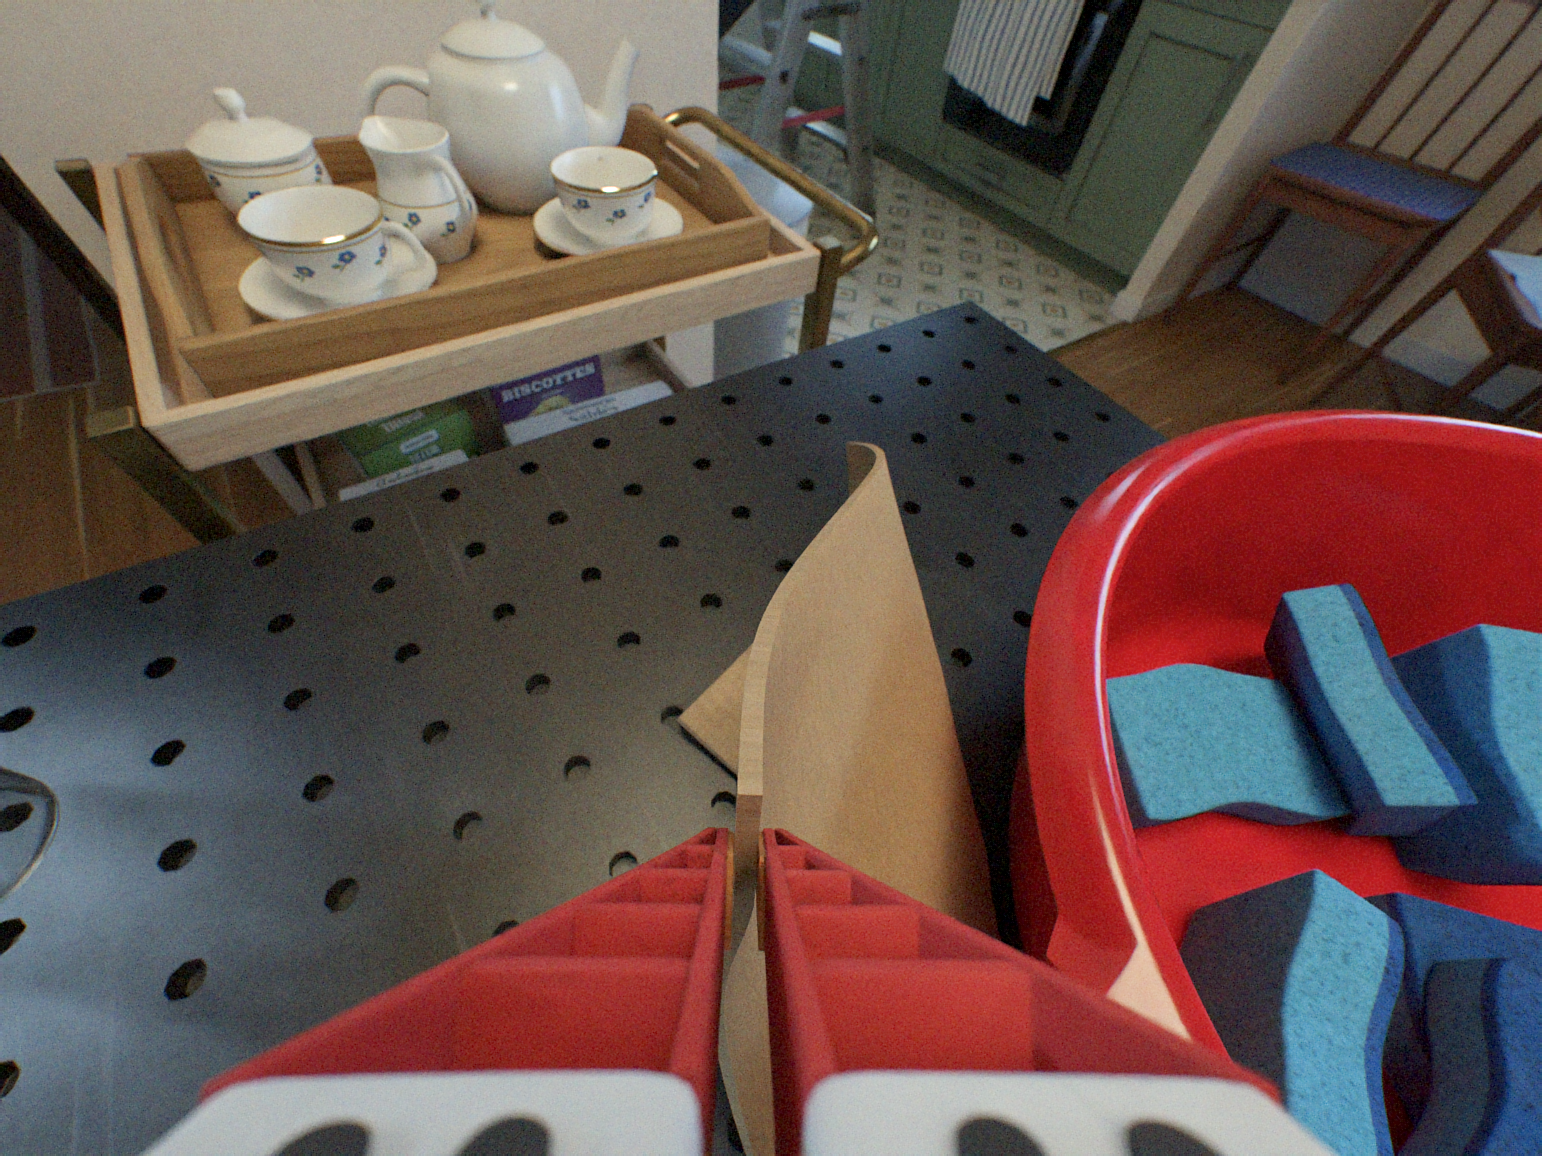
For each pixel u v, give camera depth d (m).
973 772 0.305
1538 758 0.254
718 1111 0.222
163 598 0.330
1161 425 1.732
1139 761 0.277
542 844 0.271
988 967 0.052
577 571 0.360
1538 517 0.278
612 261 0.500
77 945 0.240
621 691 0.317
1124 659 0.343
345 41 0.608
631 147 0.695
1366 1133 0.172
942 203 2.520
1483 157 1.739
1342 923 0.207
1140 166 1.891
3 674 0.300
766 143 1.800
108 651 0.310
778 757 0.141
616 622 0.341
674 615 0.347
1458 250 1.836
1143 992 0.134
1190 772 0.277
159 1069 0.220
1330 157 1.762
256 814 0.270
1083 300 2.126
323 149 0.582
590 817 0.279
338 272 0.440
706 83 0.811
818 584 0.162
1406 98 1.807
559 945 0.063
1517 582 0.295
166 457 0.384
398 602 0.339
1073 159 2.064
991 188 2.309
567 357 0.492
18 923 0.248
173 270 0.427
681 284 0.511
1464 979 0.226
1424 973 0.240
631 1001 0.050
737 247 0.556
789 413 0.460
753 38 3.005
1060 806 0.161
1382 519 0.296
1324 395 1.801
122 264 0.465
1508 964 0.220
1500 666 0.266
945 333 0.542
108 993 0.232
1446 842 0.271
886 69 2.479
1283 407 1.827
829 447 0.440
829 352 0.511
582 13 0.692
